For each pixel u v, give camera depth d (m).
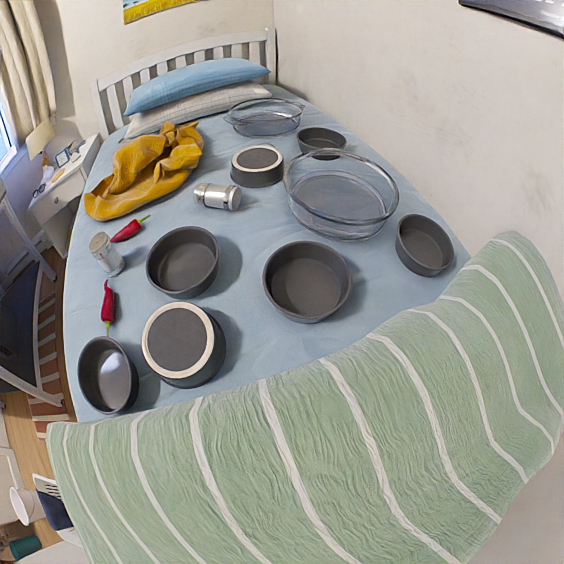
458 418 0.196
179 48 0.708
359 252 0.489
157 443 0.203
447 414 0.202
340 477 0.180
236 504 0.163
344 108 0.794
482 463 0.139
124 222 0.546
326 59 0.688
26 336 0.652
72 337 0.386
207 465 0.189
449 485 0.141
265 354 0.392
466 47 0.152
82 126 0.809
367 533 0.125
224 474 0.184
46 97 0.380
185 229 0.469
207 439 0.210
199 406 0.256
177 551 0.094
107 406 0.320
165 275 0.458
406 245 0.492
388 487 0.165
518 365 0.202
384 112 0.621
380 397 0.231
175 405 0.274
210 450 0.200
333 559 0.098
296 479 0.182
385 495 0.159
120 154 0.541
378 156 0.674
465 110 0.330
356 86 0.658
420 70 0.370
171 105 0.730
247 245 0.498
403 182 0.611
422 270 0.438
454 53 0.208
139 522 0.115
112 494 0.134
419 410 0.213
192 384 0.352
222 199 0.511
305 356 0.390
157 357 0.342
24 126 0.372
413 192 0.591
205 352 0.349
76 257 0.494
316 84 0.857
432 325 0.285
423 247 0.490
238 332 0.411
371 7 0.270
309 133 0.683
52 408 0.675
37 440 0.486
